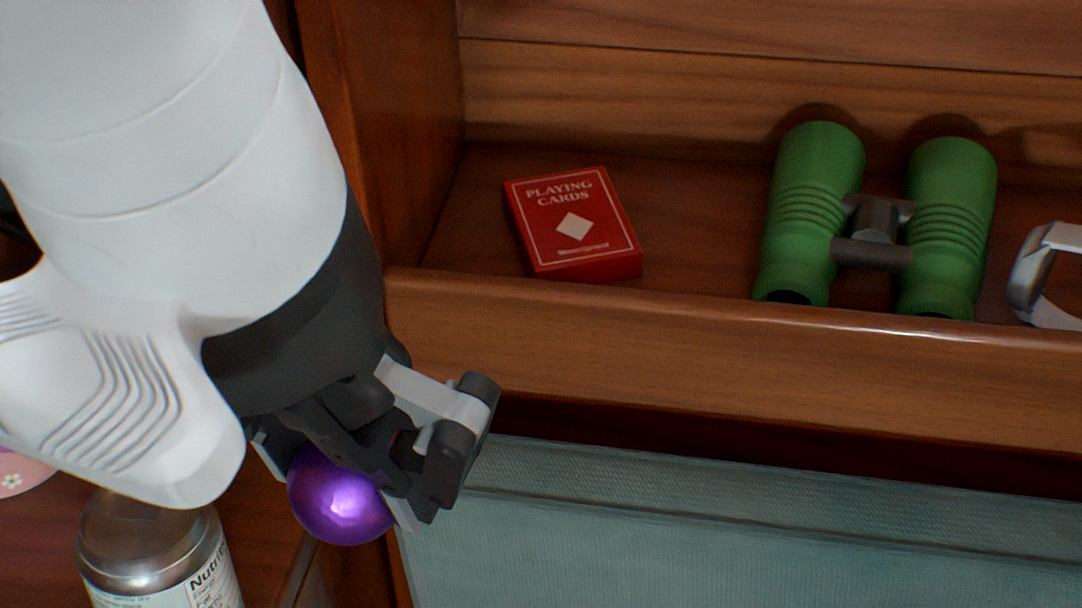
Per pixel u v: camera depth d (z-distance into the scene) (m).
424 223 0.883
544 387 0.822
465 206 0.922
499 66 0.935
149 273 0.317
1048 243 0.766
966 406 0.765
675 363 0.788
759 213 0.903
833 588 0.793
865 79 0.886
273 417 0.479
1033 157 0.899
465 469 0.413
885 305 0.830
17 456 0.810
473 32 0.922
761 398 0.792
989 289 0.837
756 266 0.862
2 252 0.951
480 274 0.791
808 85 0.897
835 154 0.857
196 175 0.299
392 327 0.815
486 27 0.918
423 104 0.854
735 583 0.809
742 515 0.790
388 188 0.797
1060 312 0.809
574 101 0.941
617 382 0.807
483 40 0.925
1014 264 0.777
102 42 0.259
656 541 0.797
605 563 0.821
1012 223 0.883
